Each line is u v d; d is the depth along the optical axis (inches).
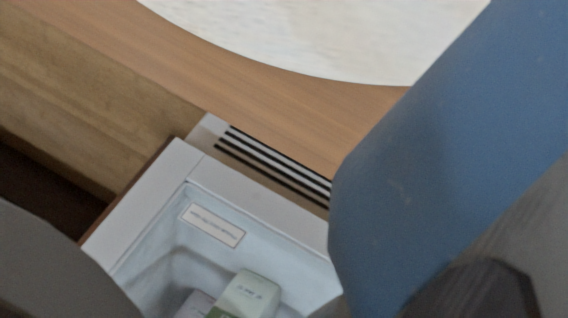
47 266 2.07
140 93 65.91
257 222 53.36
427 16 6.83
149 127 67.82
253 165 56.08
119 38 11.30
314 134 10.74
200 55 10.82
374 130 2.23
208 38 7.29
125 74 65.40
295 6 6.98
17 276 2.01
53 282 2.06
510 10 2.00
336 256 2.10
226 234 52.90
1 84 73.27
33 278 2.03
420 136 2.02
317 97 10.36
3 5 67.06
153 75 11.43
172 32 10.80
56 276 2.07
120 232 52.00
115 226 52.15
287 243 53.07
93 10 11.21
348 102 10.18
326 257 52.58
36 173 77.13
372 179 2.08
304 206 55.12
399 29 6.93
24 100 73.14
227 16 7.13
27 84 71.63
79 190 76.79
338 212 2.12
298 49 7.18
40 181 76.82
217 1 7.08
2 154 77.66
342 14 6.95
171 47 10.97
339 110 10.32
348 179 2.18
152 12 10.75
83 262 2.13
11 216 2.08
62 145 74.51
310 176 56.14
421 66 7.06
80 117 71.04
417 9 6.81
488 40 2.00
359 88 9.98
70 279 2.09
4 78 72.58
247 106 10.98
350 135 10.48
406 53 7.03
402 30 6.93
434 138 1.99
